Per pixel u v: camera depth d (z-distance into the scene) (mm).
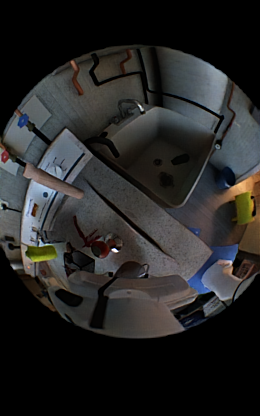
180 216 1075
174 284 91
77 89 163
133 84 328
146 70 242
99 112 373
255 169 414
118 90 319
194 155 642
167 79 251
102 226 265
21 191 212
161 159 708
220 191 1028
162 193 640
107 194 295
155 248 225
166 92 371
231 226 845
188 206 1085
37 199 233
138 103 298
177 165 671
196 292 58
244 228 734
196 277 264
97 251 157
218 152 881
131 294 70
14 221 168
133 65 173
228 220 888
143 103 525
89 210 286
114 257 234
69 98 185
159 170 687
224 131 569
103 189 302
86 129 396
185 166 659
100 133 479
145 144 713
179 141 646
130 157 679
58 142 222
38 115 116
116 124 454
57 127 252
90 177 326
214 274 198
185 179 634
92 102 292
